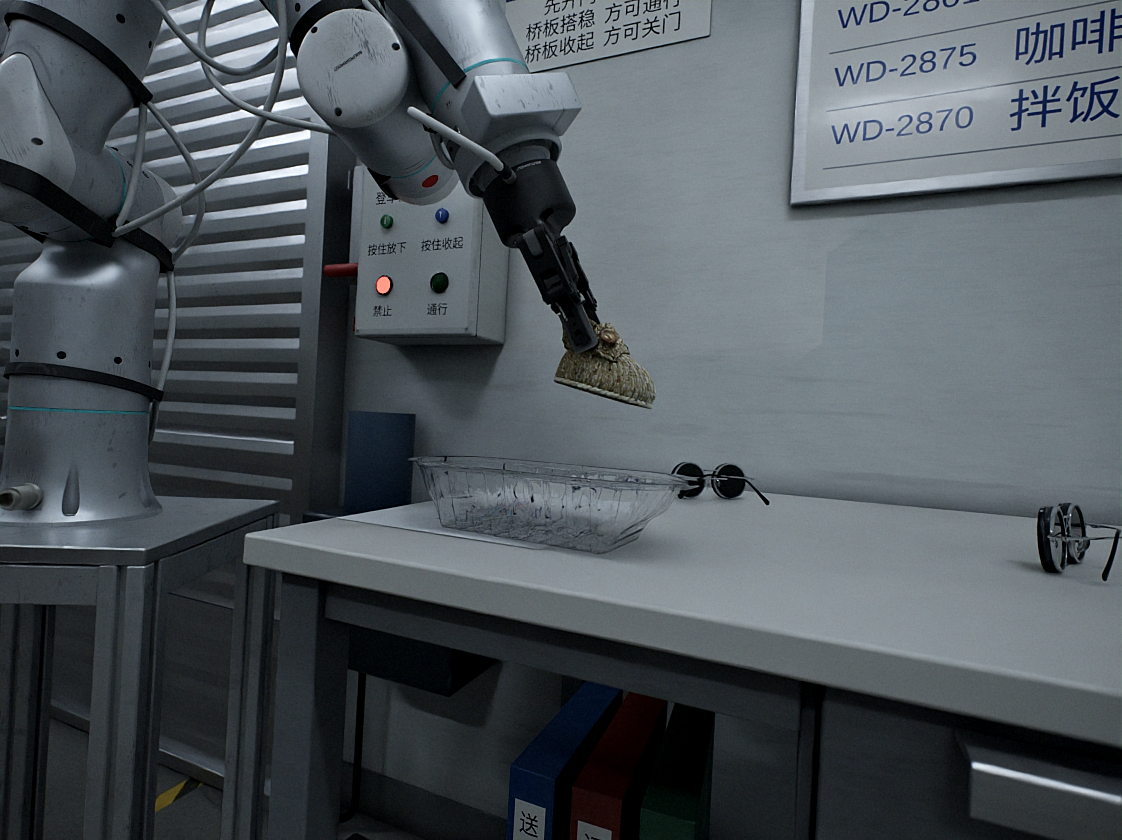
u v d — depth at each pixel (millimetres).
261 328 1372
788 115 973
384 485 1114
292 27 611
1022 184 839
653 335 1057
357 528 499
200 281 1463
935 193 888
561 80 494
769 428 975
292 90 1373
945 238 881
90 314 621
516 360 1167
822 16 940
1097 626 335
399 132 534
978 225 865
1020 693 261
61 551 522
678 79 1048
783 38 979
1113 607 378
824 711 310
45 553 520
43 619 793
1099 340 807
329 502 1317
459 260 1071
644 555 454
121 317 643
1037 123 826
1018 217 846
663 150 1056
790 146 971
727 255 1008
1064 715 255
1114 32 795
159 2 580
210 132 1469
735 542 526
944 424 877
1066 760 263
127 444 656
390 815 1262
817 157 939
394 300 1128
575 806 605
